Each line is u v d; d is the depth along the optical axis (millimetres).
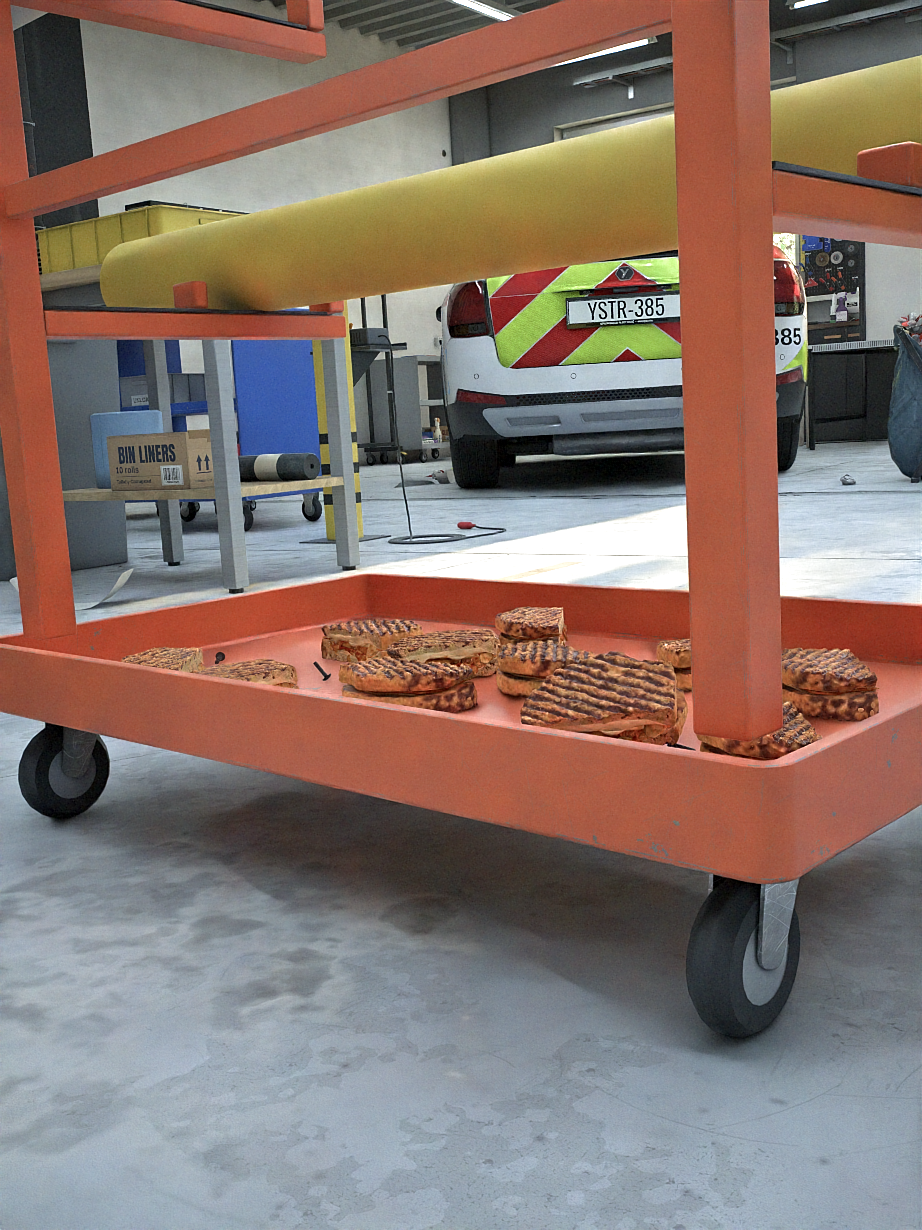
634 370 5795
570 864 1126
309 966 947
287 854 1197
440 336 12521
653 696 942
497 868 1127
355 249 1302
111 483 3331
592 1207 642
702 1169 669
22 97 8001
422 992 893
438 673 1118
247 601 1570
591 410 5844
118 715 1150
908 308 9931
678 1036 810
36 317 1276
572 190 1115
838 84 965
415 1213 646
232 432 3074
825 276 11070
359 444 11280
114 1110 762
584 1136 705
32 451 1281
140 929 1037
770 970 796
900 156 865
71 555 3857
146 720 1120
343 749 945
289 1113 747
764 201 730
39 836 1297
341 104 918
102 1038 854
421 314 12261
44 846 1264
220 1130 733
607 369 5805
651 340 5808
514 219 1164
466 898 1061
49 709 1232
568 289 5759
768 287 738
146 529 5399
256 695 1007
